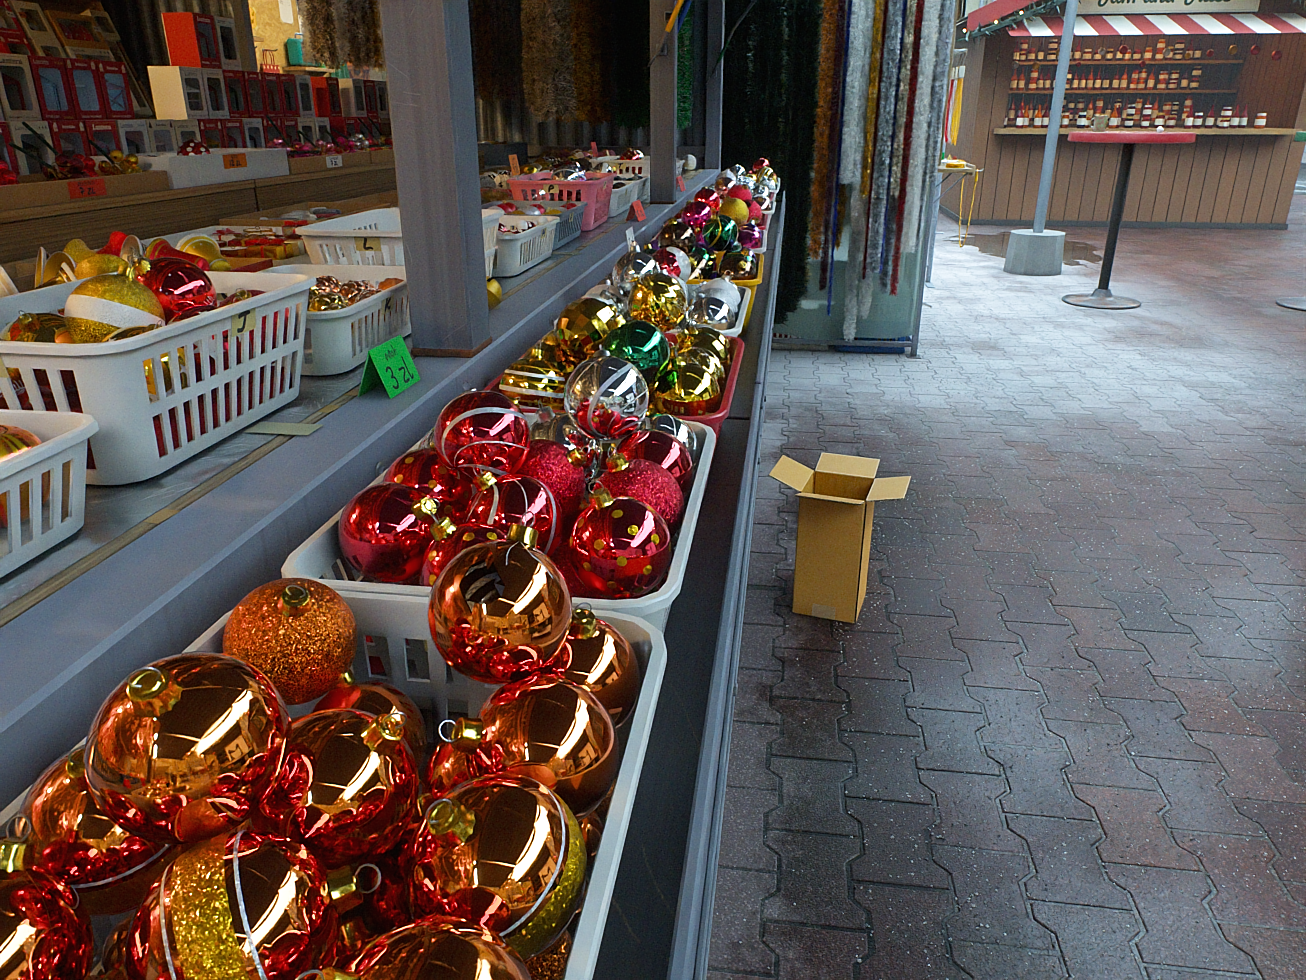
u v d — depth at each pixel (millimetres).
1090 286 6643
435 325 875
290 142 2202
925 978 1347
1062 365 4582
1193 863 1550
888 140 4171
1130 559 2603
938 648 2173
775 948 1394
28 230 1229
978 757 1805
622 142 3830
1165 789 1720
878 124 4177
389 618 387
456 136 810
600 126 3657
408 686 393
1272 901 1477
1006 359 4697
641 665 365
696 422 607
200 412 634
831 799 1696
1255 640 2203
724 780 416
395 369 774
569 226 1621
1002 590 2434
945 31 3997
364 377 754
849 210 4505
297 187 1894
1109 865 1548
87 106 1686
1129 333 5237
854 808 1674
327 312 778
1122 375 4409
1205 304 6021
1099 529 2790
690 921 281
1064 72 6685
